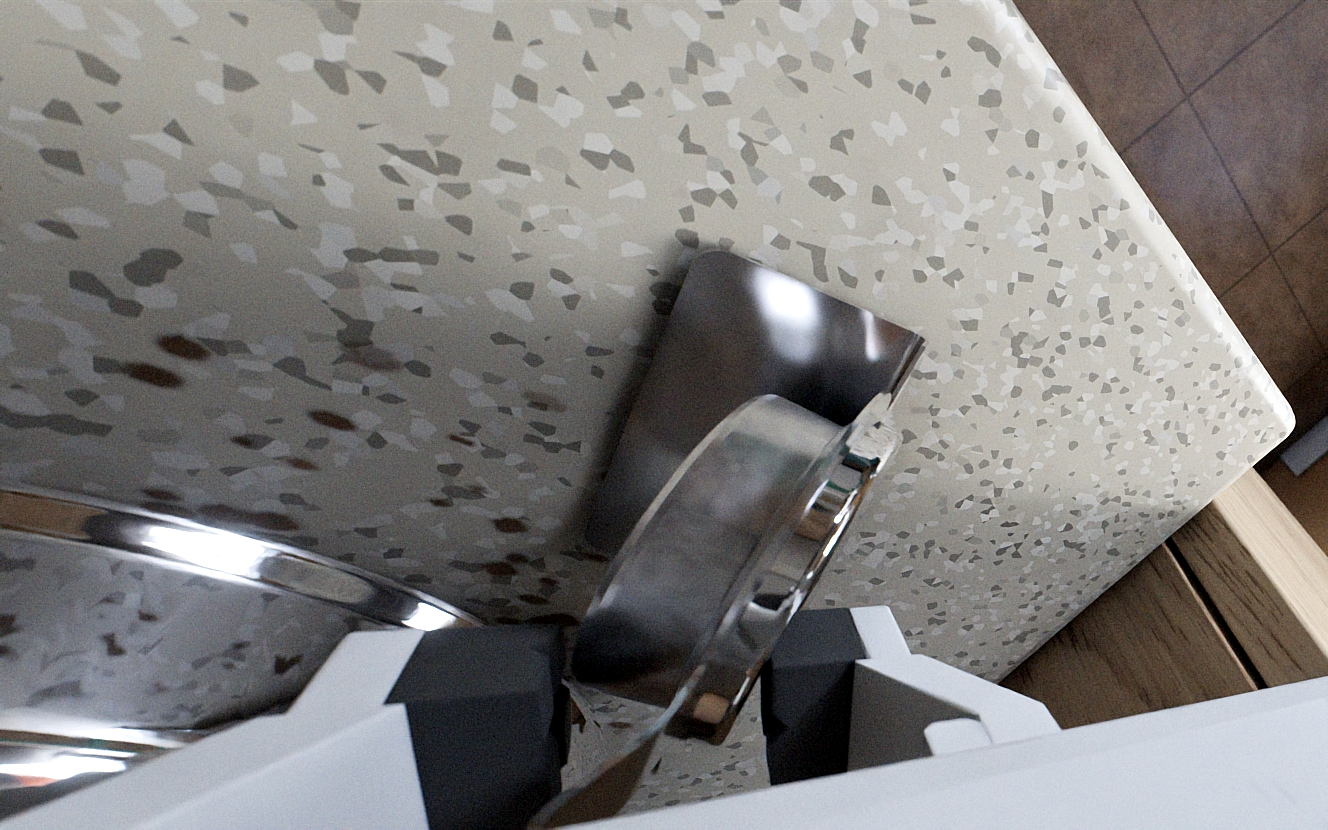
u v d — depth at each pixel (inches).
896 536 5.20
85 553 2.55
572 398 3.43
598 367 3.41
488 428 3.30
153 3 1.99
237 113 2.24
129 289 2.34
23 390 2.34
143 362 2.48
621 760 2.12
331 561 3.23
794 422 3.13
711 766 5.72
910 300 4.08
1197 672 6.48
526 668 2.33
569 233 3.00
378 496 3.22
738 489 2.75
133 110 2.10
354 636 2.19
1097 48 31.90
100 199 2.18
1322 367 56.87
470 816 2.25
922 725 2.94
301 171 2.42
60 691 2.27
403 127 2.50
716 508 2.68
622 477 3.78
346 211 2.55
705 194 3.19
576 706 4.50
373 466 3.13
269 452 2.88
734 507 2.73
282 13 2.16
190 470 2.76
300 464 2.95
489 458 3.39
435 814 2.18
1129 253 4.68
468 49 2.46
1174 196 39.37
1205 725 2.75
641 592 2.55
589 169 2.89
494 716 2.19
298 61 2.24
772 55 2.98
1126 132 35.38
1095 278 4.66
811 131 3.26
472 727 2.16
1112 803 2.15
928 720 2.92
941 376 4.53
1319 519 57.67
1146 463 6.18
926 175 3.67
